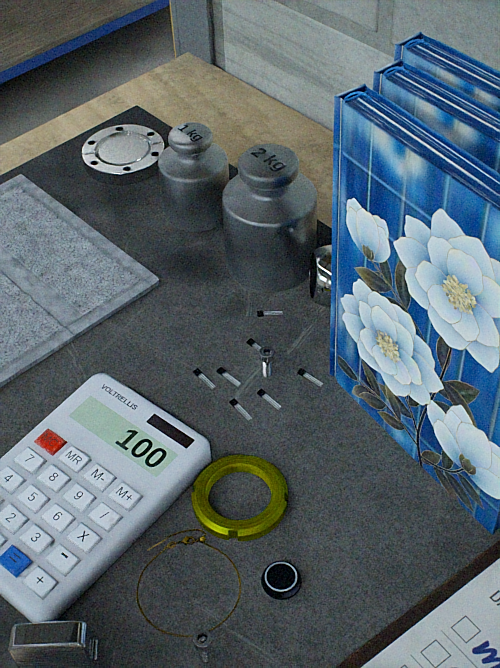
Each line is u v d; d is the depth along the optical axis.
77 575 0.522
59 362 0.649
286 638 0.506
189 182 0.702
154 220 0.750
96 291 0.690
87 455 0.573
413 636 0.500
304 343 0.653
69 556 0.527
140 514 0.544
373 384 0.582
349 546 0.543
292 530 0.552
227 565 0.538
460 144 0.468
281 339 0.656
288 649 0.502
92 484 0.559
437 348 0.500
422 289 0.487
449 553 0.538
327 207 0.756
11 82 2.561
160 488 0.554
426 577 0.528
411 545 0.542
